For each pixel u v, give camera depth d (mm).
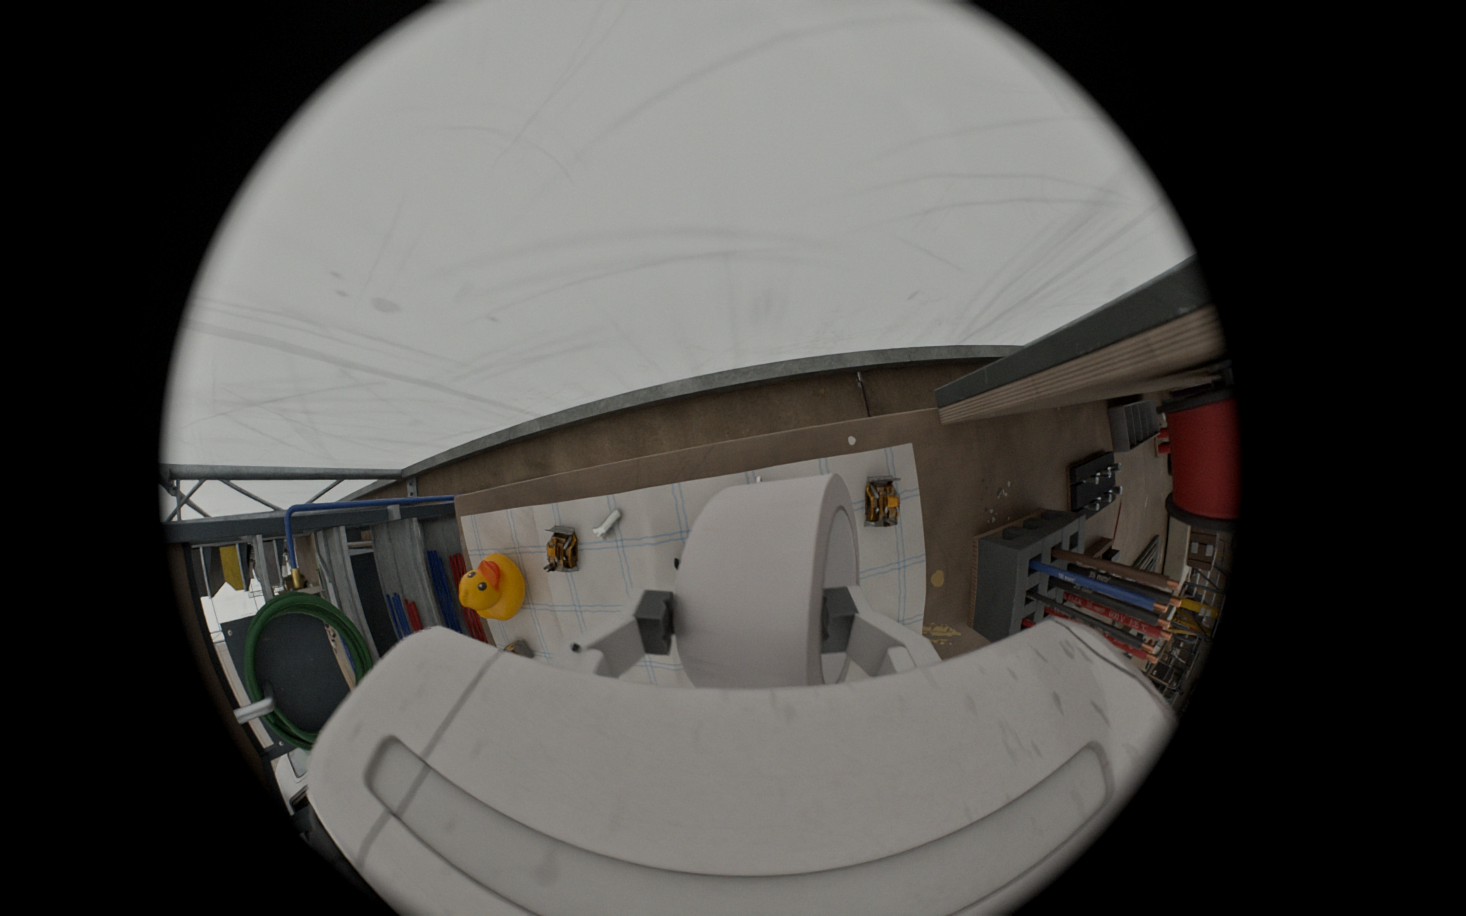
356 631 279
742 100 160
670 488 284
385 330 348
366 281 218
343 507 330
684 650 96
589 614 295
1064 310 469
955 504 244
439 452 1321
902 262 469
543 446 1296
